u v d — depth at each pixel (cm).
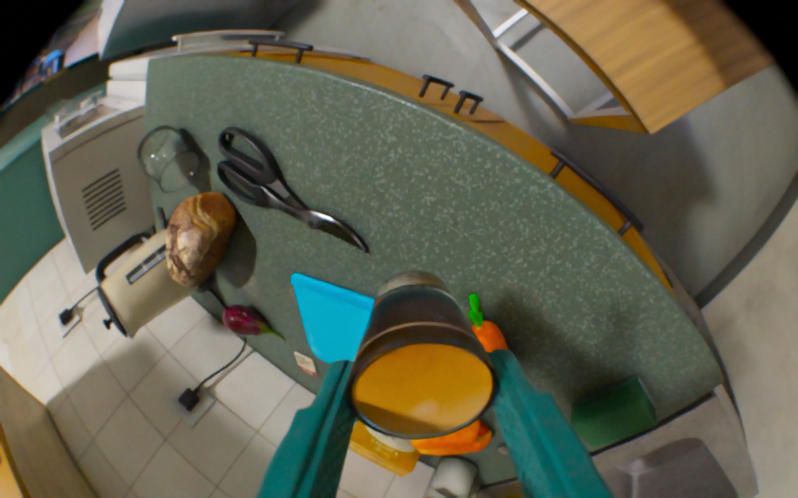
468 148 19.6
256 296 47.3
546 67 59.3
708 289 72.7
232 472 46.5
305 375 59.0
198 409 49.4
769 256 38.6
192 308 61.4
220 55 19.3
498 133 42.5
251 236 37.4
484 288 27.9
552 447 6.1
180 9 26.4
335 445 8.0
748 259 50.6
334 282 36.4
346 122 21.6
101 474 31.0
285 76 19.5
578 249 21.0
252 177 28.2
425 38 66.3
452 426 10.7
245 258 41.5
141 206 47.7
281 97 21.3
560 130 73.2
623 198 77.1
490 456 49.4
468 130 18.7
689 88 9.0
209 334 60.1
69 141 16.8
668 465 56.4
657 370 23.6
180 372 52.2
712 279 71.2
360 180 25.4
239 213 35.2
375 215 27.5
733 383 48.1
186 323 58.7
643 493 59.5
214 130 26.6
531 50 56.8
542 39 51.9
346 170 25.2
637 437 31.1
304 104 21.3
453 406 9.9
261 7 52.5
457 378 9.1
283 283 41.3
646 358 23.5
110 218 39.8
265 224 34.6
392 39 69.6
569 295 24.1
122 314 33.1
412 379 9.0
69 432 30.1
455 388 9.4
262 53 37.0
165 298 40.8
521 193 20.3
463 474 51.1
